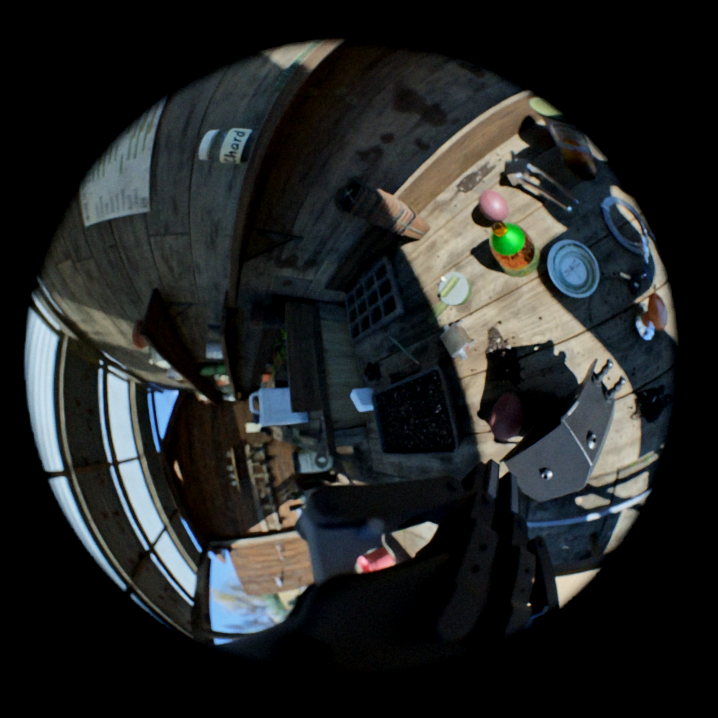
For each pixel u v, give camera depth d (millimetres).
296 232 489
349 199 341
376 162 303
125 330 618
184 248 402
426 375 394
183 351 936
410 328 487
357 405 560
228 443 2349
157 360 715
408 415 434
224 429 2387
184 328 812
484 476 78
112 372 927
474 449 323
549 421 158
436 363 421
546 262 198
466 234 330
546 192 135
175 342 785
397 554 1413
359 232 526
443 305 396
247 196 207
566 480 89
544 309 217
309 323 784
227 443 2342
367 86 100
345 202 360
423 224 392
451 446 329
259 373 1725
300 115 162
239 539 1777
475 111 108
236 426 2490
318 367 746
